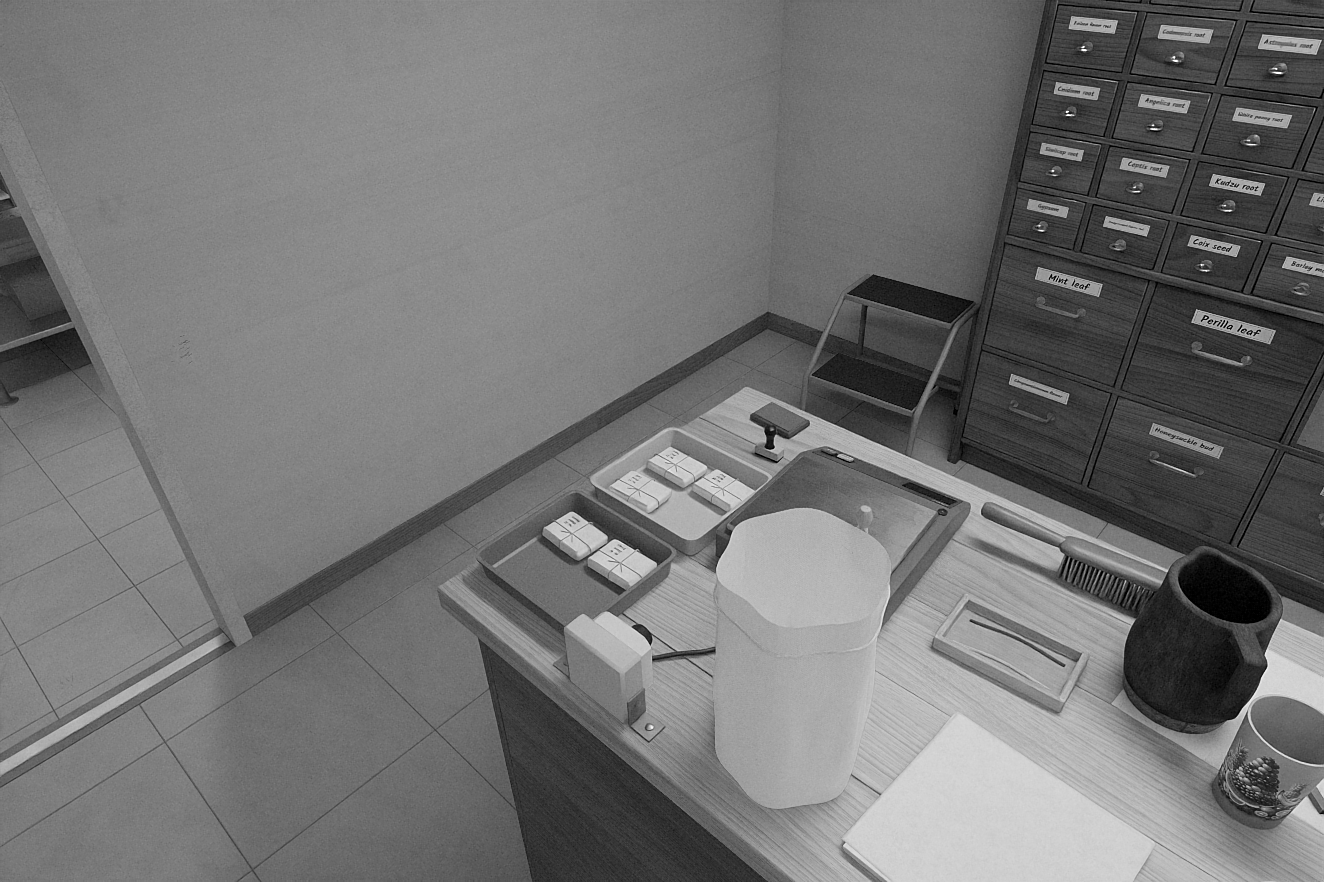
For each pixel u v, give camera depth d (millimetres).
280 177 1851
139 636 2269
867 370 2847
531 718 1239
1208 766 926
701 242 3023
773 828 883
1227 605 954
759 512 1182
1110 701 997
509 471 2736
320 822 1821
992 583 1158
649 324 2985
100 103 1560
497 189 2286
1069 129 2086
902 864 837
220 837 1800
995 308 2431
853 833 865
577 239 2573
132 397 1792
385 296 2158
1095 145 2062
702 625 1111
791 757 833
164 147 1664
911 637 1085
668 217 2841
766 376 3255
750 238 3234
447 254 2248
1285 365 1991
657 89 2578
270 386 2022
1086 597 1132
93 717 2057
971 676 1032
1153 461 2273
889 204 2919
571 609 1139
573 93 2350
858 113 2848
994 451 2645
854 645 747
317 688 2111
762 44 2855
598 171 2530
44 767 1951
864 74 2772
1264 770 819
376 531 2433
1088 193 2126
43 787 1909
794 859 855
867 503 1191
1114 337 2236
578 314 2702
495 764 1923
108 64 1546
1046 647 1059
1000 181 2621
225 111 1720
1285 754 872
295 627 2278
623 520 1226
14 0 1418
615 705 981
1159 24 1866
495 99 2174
